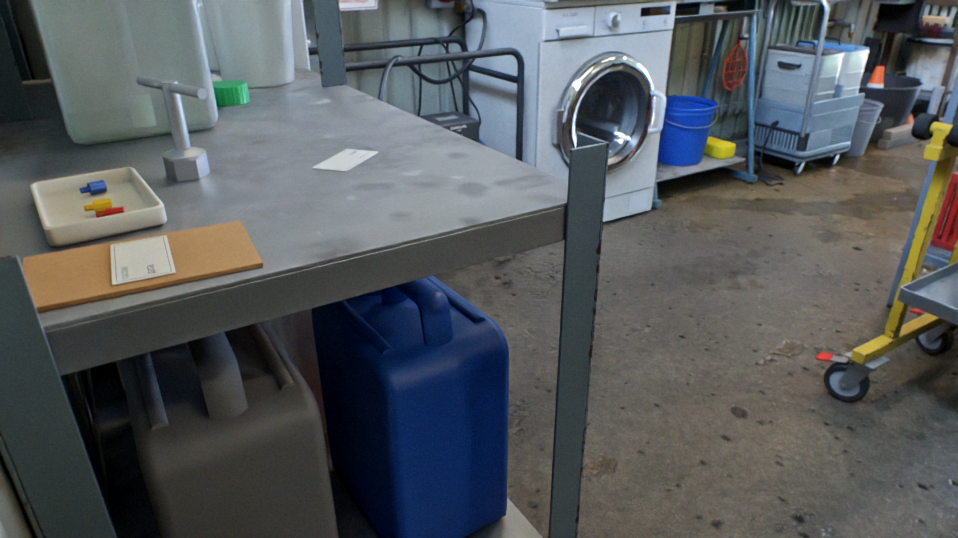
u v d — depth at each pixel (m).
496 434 0.664
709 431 1.546
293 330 0.775
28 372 0.331
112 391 0.949
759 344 1.878
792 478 1.409
